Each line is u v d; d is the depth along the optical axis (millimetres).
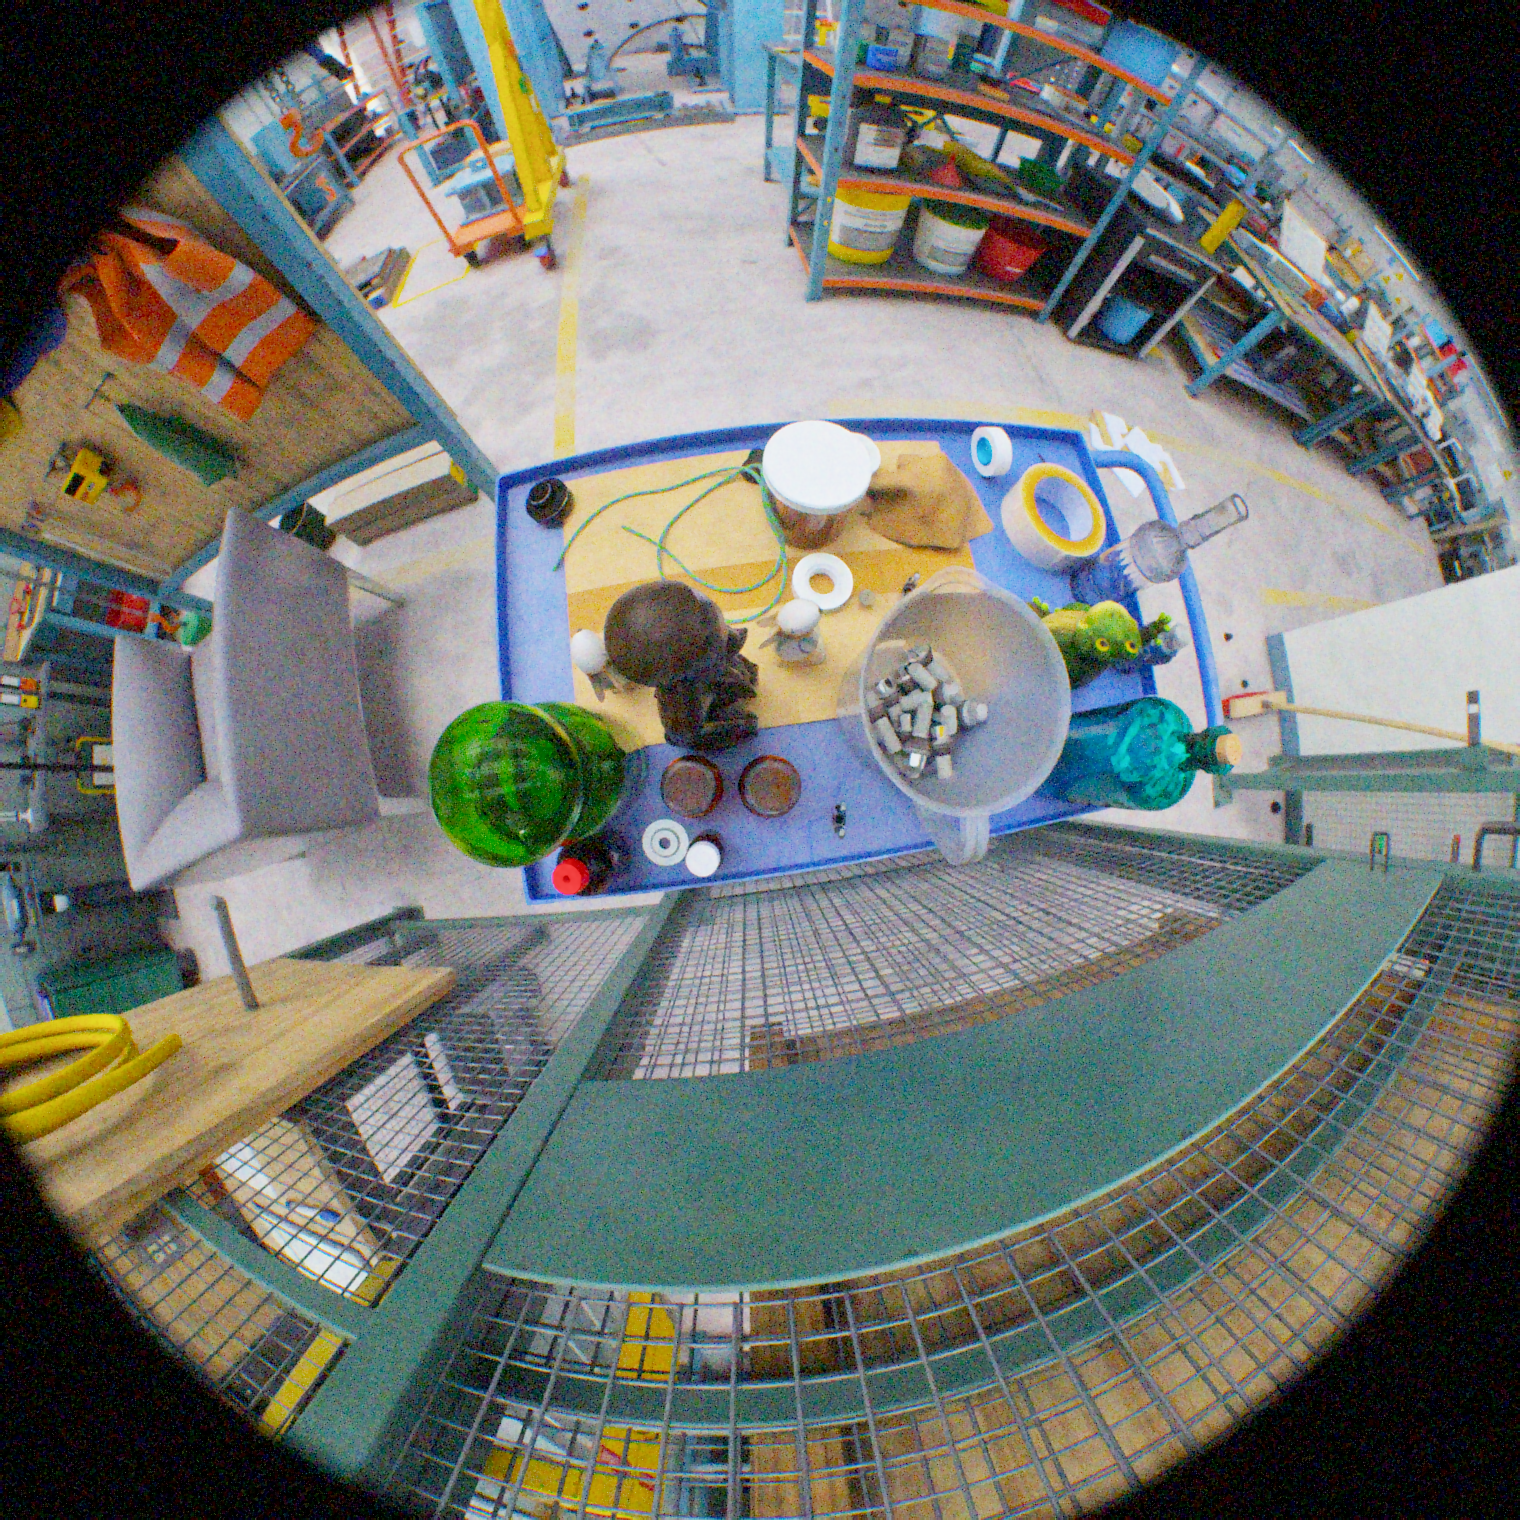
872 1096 284
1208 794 1299
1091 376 1352
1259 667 1316
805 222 1248
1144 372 1359
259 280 262
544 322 1351
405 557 1319
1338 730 990
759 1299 181
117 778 570
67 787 780
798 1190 206
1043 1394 70
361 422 775
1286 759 1221
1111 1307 94
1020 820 478
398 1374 54
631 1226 184
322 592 902
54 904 537
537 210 1099
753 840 477
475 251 1306
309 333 452
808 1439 75
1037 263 1244
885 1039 517
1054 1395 66
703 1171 230
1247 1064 167
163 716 701
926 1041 338
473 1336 103
